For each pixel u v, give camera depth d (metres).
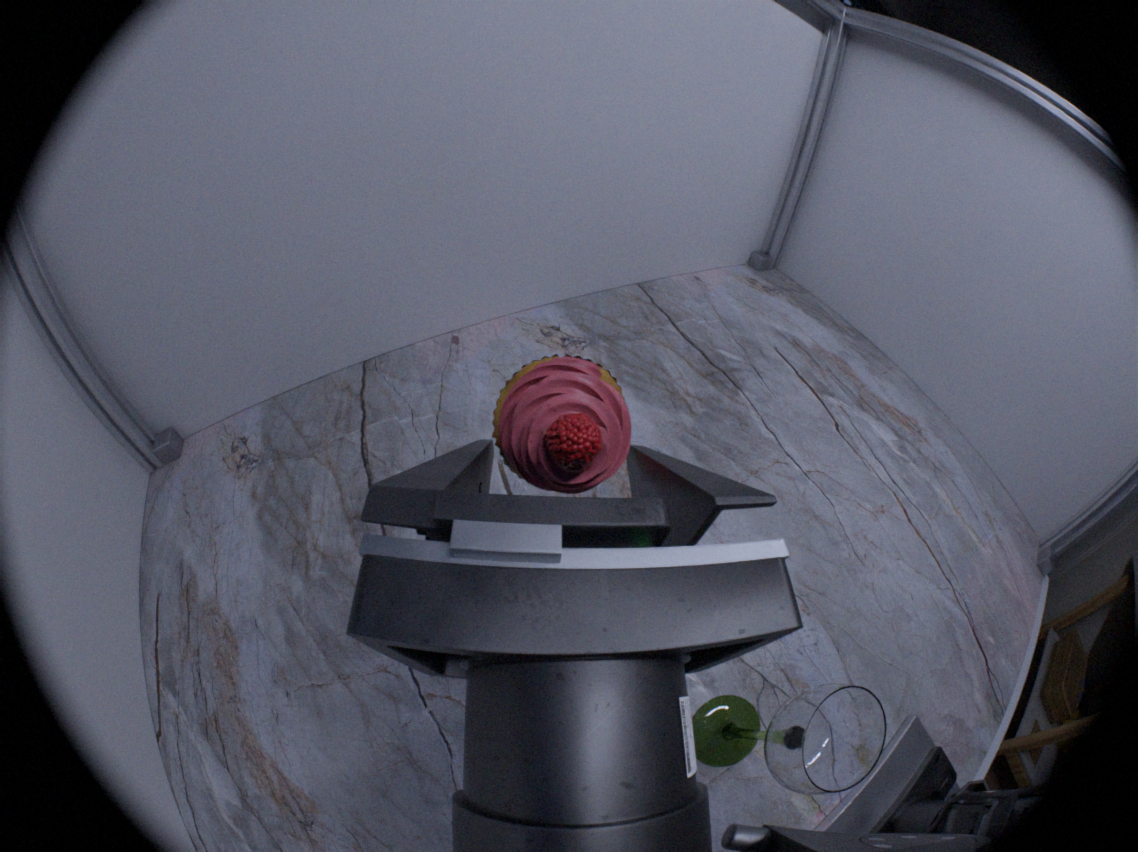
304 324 0.418
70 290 0.149
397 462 0.410
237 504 0.343
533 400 0.155
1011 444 0.411
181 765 0.126
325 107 0.252
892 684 0.258
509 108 0.358
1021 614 0.270
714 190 0.606
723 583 0.075
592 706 0.059
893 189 0.484
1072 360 0.257
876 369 0.608
